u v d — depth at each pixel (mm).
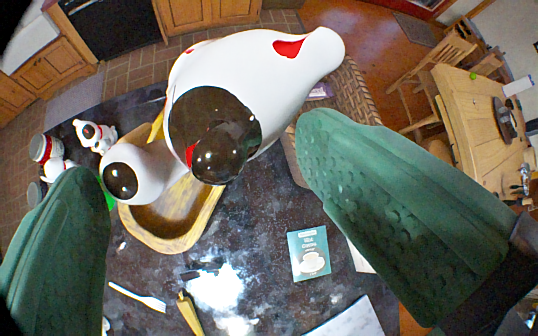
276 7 1570
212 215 414
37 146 230
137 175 58
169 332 351
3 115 575
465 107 928
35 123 932
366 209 50
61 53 715
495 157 977
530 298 1321
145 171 61
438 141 1221
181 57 63
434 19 2126
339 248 464
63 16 479
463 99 936
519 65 1366
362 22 1818
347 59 404
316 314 432
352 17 1797
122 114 390
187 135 52
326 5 1745
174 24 1149
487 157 937
